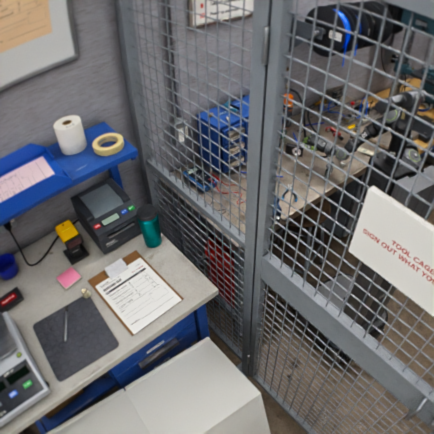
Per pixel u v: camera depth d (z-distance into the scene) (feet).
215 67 5.494
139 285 4.643
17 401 3.422
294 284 4.037
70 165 4.062
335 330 3.895
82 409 5.921
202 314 5.057
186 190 5.038
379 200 2.568
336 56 7.313
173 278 4.757
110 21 3.905
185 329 5.019
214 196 5.867
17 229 4.725
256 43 2.623
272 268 4.213
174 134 5.618
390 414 6.730
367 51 7.931
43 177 3.892
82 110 4.429
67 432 3.951
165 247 5.073
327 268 8.889
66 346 4.041
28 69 3.515
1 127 3.746
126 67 4.340
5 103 3.607
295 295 4.141
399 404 6.860
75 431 3.959
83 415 4.131
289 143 6.584
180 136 5.695
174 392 4.304
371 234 2.796
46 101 3.992
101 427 3.990
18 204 3.505
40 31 3.317
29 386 3.526
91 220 4.717
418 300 2.765
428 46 9.757
